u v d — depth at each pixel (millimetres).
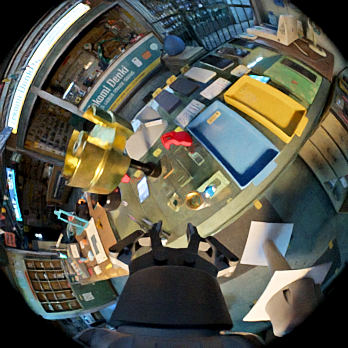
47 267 841
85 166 146
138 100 2271
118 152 186
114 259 91
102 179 172
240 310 566
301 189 723
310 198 644
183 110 400
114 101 2320
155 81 2185
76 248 578
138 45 1586
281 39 196
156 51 1859
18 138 1129
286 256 615
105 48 2641
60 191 2974
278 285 187
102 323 1154
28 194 3269
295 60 193
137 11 859
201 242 138
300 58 175
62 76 2321
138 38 1472
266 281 613
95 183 168
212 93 359
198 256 104
